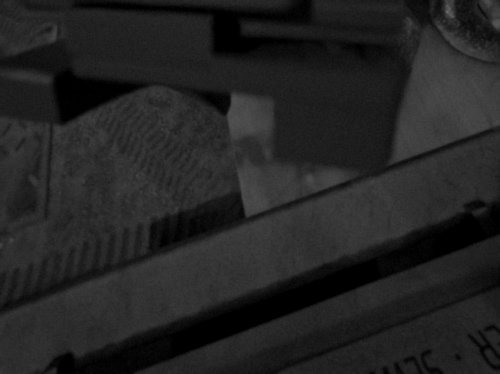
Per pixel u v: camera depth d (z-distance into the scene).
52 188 0.915
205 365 0.343
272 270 0.472
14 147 0.980
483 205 0.459
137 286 0.484
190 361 0.355
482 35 0.203
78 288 0.494
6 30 1.195
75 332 0.468
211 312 0.459
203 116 0.956
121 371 0.716
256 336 0.358
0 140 0.996
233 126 0.220
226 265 0.482
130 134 0.958
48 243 0.852
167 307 0.468
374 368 0.271
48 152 0.957
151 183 0.888
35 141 0.980
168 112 0.974
